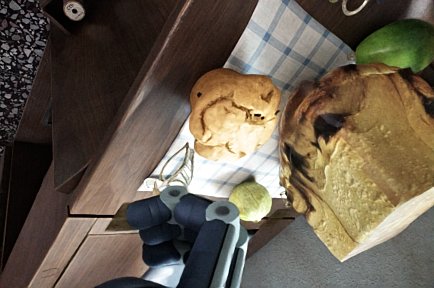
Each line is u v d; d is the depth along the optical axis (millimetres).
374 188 191
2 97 924
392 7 262
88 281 426
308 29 241
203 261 85
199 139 211
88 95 349
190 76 230
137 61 331
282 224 585
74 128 330
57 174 304
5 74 878
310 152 259
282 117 257
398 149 195
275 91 208
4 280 628
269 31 227
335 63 286
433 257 463
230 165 347
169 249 125
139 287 70
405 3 265
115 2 439
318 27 244
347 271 556
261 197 361
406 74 223
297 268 635
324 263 592
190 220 106
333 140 211
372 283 521
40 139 1003
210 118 196
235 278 99
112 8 434
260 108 201
